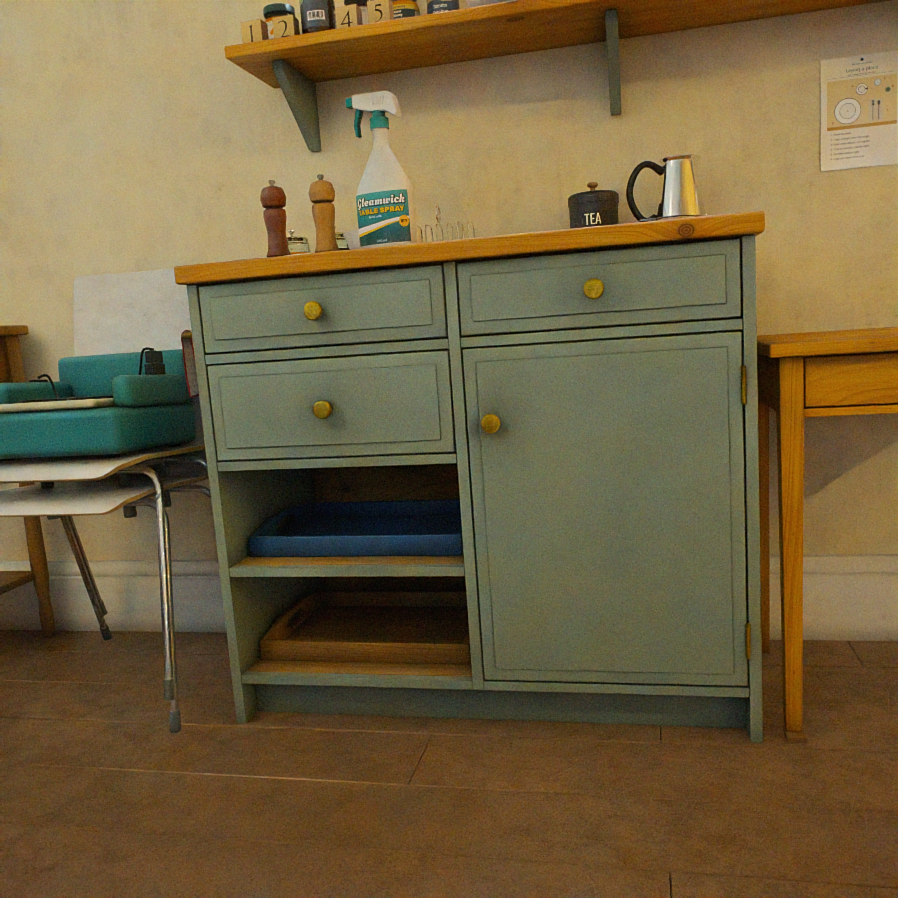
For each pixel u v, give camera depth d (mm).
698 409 1320
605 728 1478
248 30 1660
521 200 1799
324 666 1593
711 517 1343
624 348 1332
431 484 1908
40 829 1288
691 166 1601
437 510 1832
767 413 1665
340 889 1099
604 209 1621
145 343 1917
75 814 1323
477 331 1378
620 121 1731
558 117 1756
